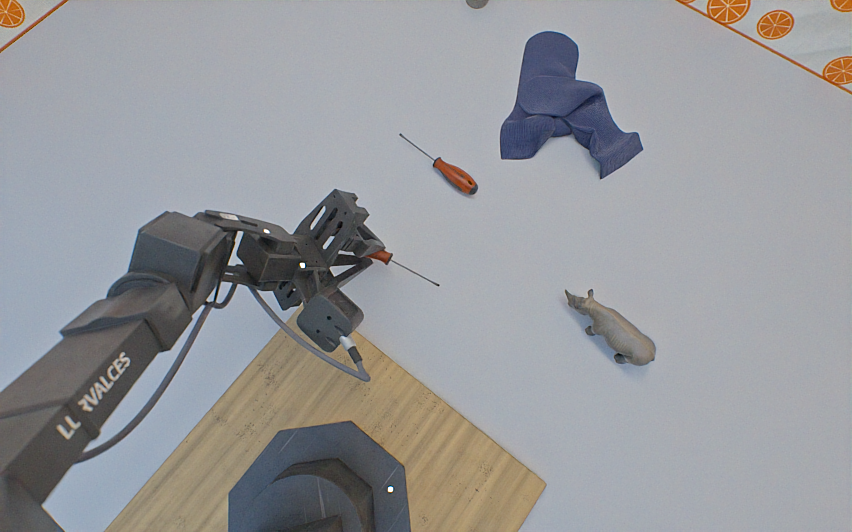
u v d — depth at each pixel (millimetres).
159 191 591
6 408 158
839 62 619
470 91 640
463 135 618
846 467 493
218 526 460
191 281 250
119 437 248
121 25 673
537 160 607
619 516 478
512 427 505
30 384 171
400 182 596
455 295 550
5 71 648
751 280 557
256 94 637
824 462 495
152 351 211
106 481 487
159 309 220
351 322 356
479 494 469
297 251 392
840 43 600
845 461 495
